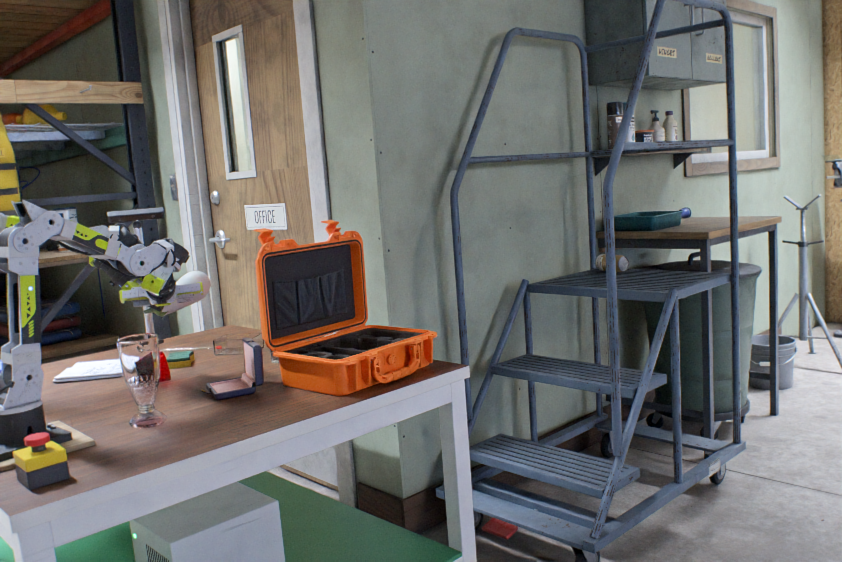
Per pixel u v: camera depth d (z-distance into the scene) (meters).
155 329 3.421
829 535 2.269
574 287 2.555
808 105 4.719
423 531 2.519
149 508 1.307
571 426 2.977
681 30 2.584
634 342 3.397
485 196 2.666
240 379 1.831
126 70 3.269
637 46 2.875
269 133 2.866
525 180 2.814
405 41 2.375
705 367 2.884
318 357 1.716
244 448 1.424
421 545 1.937
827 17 4.809
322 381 1.693
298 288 1.883
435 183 2.495
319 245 1.900
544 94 2.868
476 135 2.485
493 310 2.725
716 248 3.914
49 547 1.190
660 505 2.268
